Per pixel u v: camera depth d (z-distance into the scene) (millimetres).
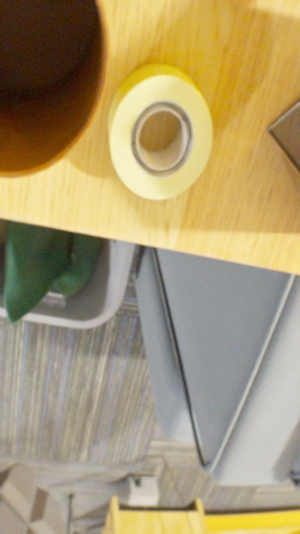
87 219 272
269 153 270
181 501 2001
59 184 259
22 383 1536
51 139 176
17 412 1596
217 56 239
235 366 590
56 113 194
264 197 283
